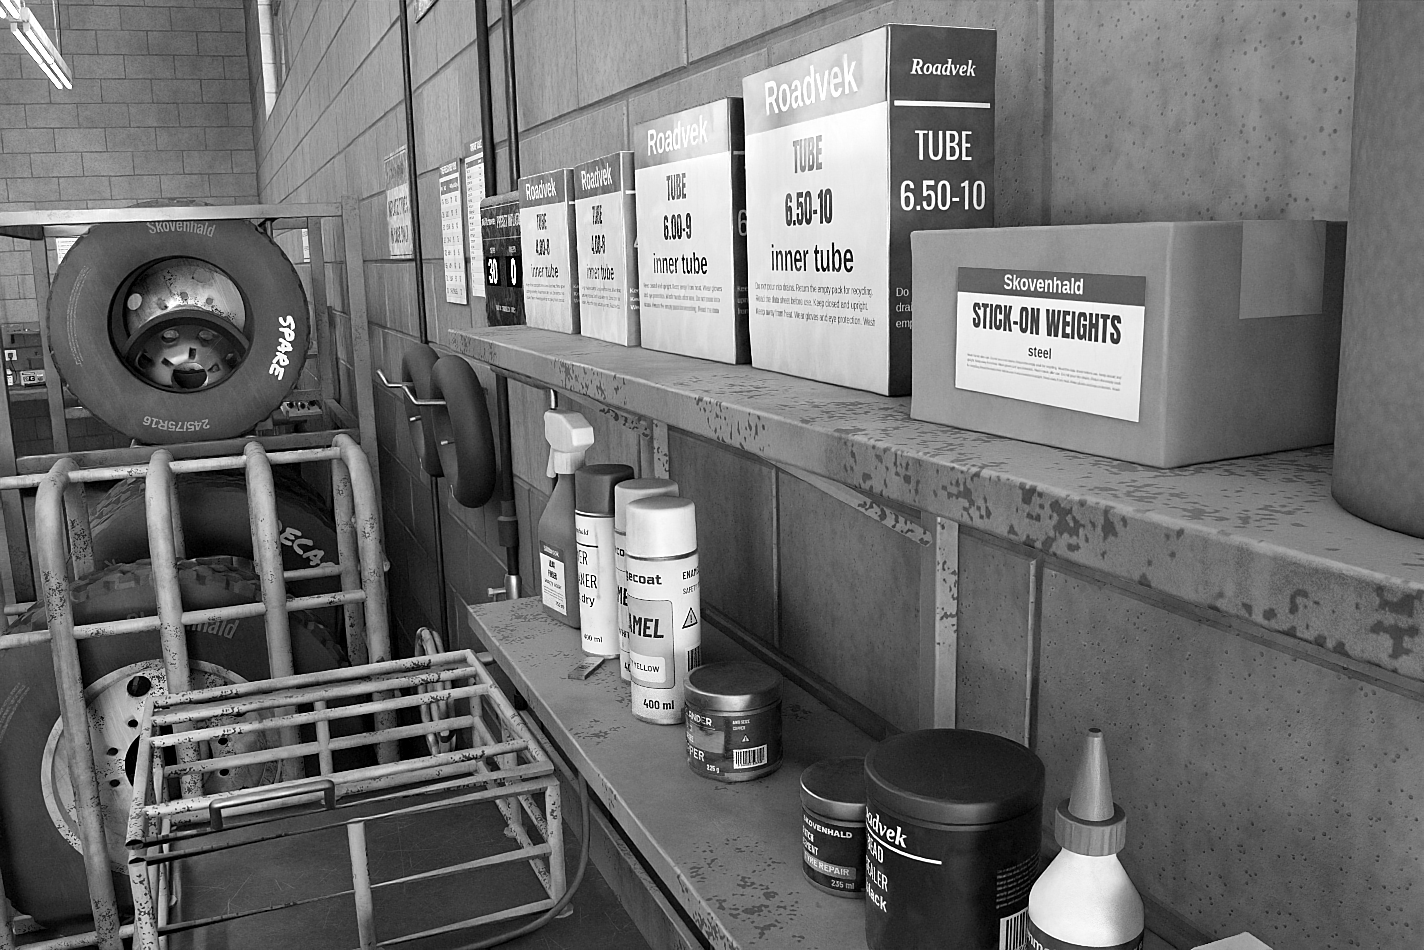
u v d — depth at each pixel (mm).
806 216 725
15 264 9576
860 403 633
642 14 1367
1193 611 674
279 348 3497
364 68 3504
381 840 1897
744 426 636
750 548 1236
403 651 3958
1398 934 559
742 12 1127
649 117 1382
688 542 1050
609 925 1640
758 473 1200
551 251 1259
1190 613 675
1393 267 323
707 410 681
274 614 2837
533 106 1834
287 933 1632
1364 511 341
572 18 1613
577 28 1594
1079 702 769
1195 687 673
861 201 661
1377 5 324
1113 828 555
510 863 1639
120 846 3046
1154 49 652
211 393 3466
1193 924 695
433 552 3161
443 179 2517
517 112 1925
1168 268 417
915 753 714
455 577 2879
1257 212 599
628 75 1430
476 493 2259
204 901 1718
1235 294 432
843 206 680
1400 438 324
